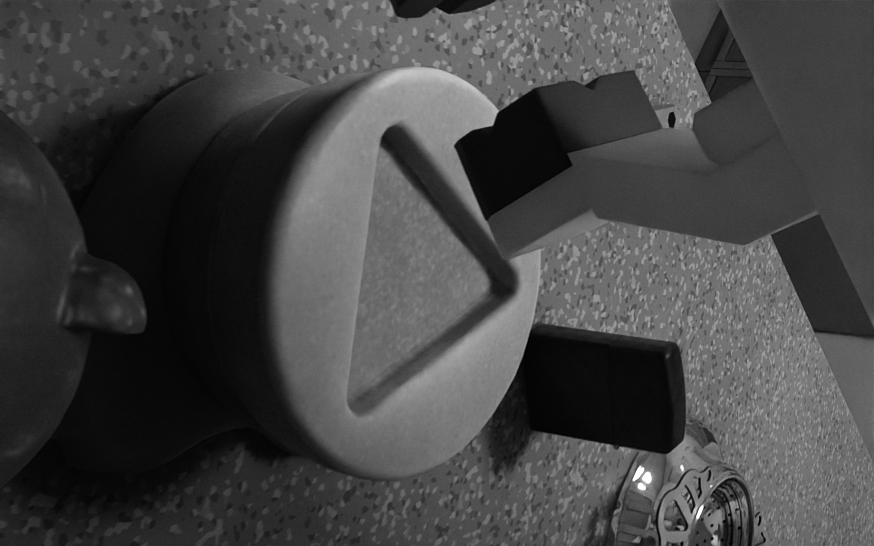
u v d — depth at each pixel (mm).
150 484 273
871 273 103
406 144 267
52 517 247
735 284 576
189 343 248
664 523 487
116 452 246
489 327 292
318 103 247
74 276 160
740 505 541
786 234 2274
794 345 650
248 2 295
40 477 244
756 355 604
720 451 561
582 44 441
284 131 242
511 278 303
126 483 266
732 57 2464
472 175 137
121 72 261
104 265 165
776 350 627
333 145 241
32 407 153
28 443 156
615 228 471
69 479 251
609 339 408
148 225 249
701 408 550
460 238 292
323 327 240
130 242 246
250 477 303
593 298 458
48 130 244
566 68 433
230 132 257
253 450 304
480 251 298
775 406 631
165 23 272
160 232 250
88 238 246
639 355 398
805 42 102
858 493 766
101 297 161
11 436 151
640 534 483
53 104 245
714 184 118
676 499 475
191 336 246
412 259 276
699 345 544
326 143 240
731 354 576
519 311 303
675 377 401
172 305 249
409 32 353
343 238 245
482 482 398
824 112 102
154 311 249
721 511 538
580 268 449
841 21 100
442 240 285
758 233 117
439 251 285
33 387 152
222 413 268
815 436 688
